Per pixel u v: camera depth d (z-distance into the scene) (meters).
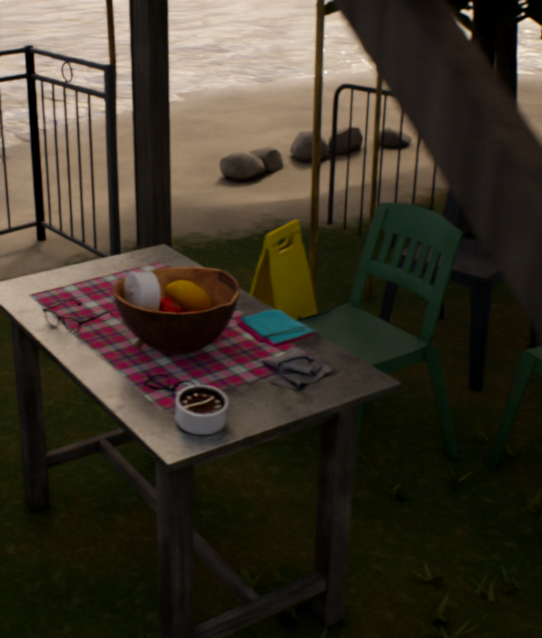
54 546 2.743
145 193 4.407
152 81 4.189
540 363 2.826
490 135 0.678
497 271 3.454
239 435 1.958
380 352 2.914
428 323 2.938
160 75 4.205
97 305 2.582
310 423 2.162
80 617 2.474
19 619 2.474
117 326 2.456
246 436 1.954
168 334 2.174
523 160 0.675
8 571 2.649
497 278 3.461
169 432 1.977
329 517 2.303
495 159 0.678
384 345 2.953
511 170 0.670
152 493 2.705
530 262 0.673
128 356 2.298
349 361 2.241
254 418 2.017
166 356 2.292
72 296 2.644
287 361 2.218
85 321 2.411
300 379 2.142
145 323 2.181
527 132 0.693
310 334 2.371
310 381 2.154
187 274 2.432
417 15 0.710
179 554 2.075
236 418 2.020
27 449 2.821
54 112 4.694
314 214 3.710
